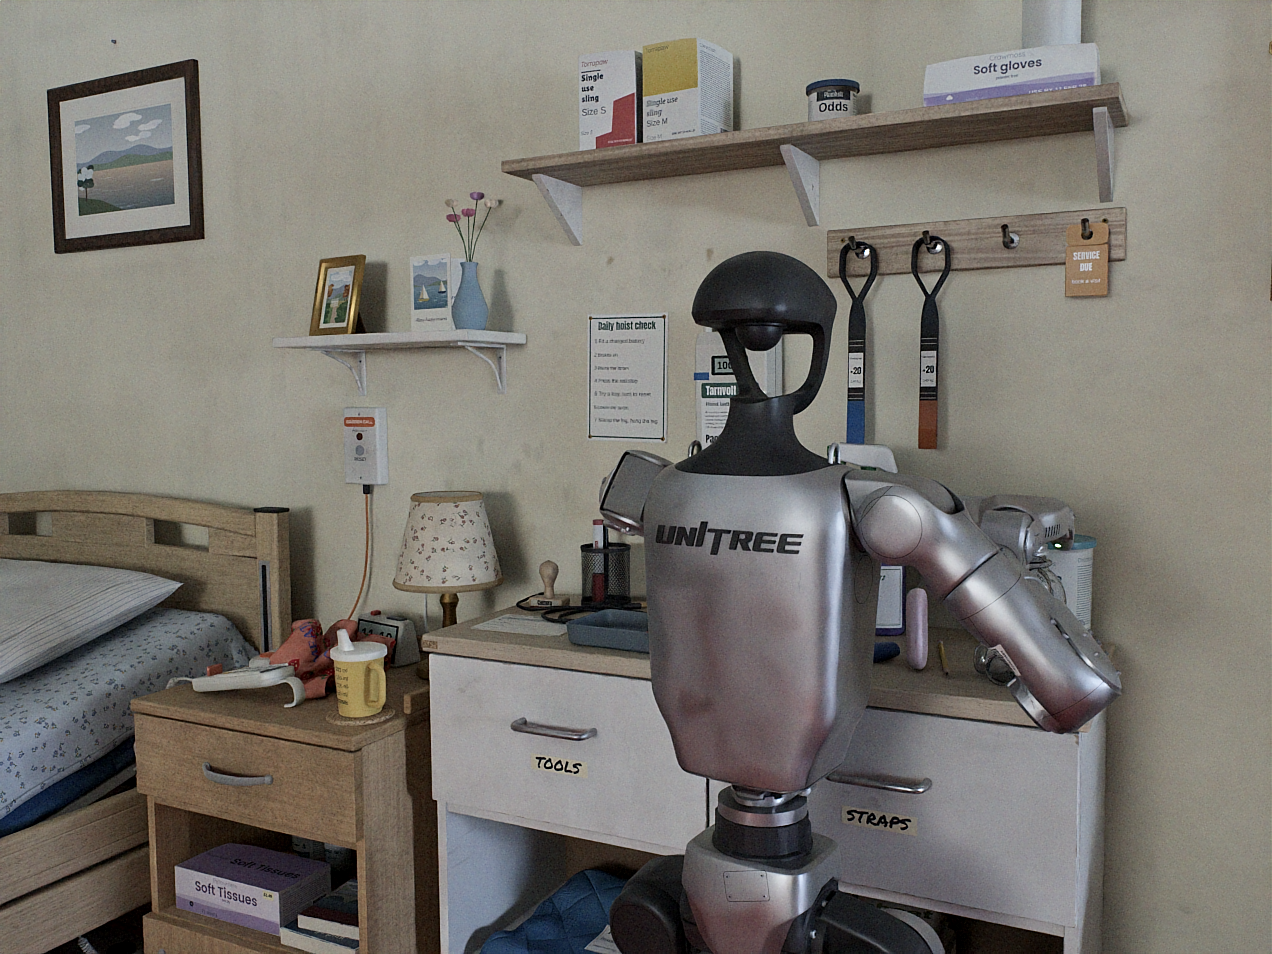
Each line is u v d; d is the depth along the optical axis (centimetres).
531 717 151.0
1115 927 153.9
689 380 178.3
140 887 184.4
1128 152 146.6
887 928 98.9
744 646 97.3
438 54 196.7
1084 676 86.4
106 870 178.7
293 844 196.7
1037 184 152.1
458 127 195.8
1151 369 147.1
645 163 166.7
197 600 219.1
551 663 148.7
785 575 94.4
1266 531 142.2
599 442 186.8
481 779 155.6
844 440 167.1
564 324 188.4
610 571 187.5
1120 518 150.1
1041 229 150.6
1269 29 138.4
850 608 95.7
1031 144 152.1
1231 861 146.6
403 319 204.3
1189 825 148.6
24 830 167.3
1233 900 146.8
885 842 129.1
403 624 192.3
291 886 170.4
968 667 136.5
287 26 212.5
